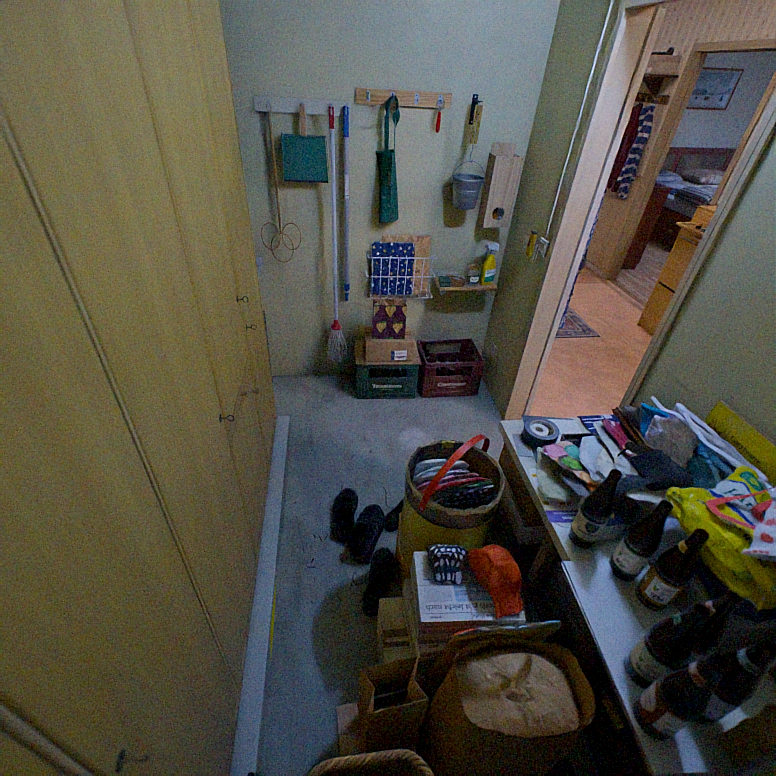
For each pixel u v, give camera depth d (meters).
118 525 0.696
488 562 1.216
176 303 0.987
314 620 1.732
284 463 2.389
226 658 1.342
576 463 1.302
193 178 1.149
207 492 1.182
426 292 2.751
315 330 2.871
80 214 0.618
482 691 0.963
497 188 2.357
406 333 2.742
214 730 1.199
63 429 0.562
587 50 1.813
